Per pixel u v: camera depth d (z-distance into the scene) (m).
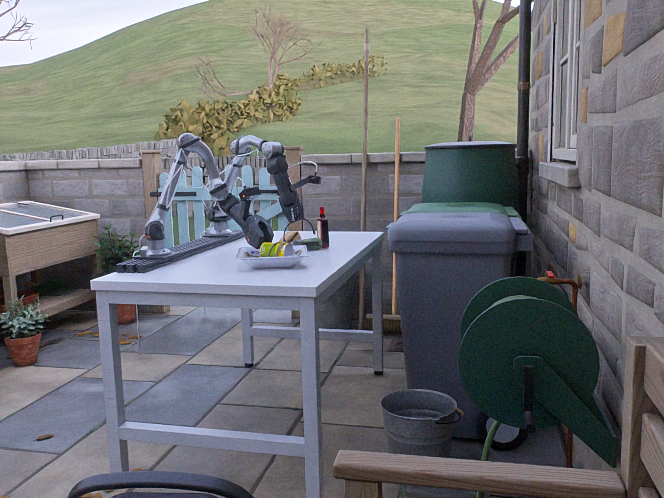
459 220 2.398
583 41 2.180
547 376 1.530
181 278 2.115
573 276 2.310
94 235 4.467
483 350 1.582
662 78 1.250
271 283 1.998
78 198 4.674
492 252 2.309
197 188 4.451
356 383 3.162
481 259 2.337
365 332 3.264
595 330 1.895
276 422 2.726
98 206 4.647
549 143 3.099
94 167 4.566
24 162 4.674
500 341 1.569
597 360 1.525
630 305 1.501
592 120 2.004
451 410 2.275
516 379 1.548
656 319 1.288
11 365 3.575
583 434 1.532
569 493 0.989
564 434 2.544
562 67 2.994
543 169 2.960
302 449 2.036
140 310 4.701
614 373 1.644
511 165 3.376
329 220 4.280
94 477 1.254
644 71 1.381
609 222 1.705
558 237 2.730
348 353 3.637
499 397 1.591
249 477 2.268
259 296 1.992
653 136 1.289
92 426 2.730
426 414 2.367
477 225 2.322
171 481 1.222
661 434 0.875
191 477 1.233
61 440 2.602
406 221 2.431
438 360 2.449
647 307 1.355
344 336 3.285
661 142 1.247
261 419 2.760
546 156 3.235
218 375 3.329
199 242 2.759
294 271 2.192
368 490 1.068
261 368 3.424
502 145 3.301
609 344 1.723
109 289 2.107
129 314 4.398
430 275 2.390
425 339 2.444
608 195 1.739
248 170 4.386
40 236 3.909
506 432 2.394
